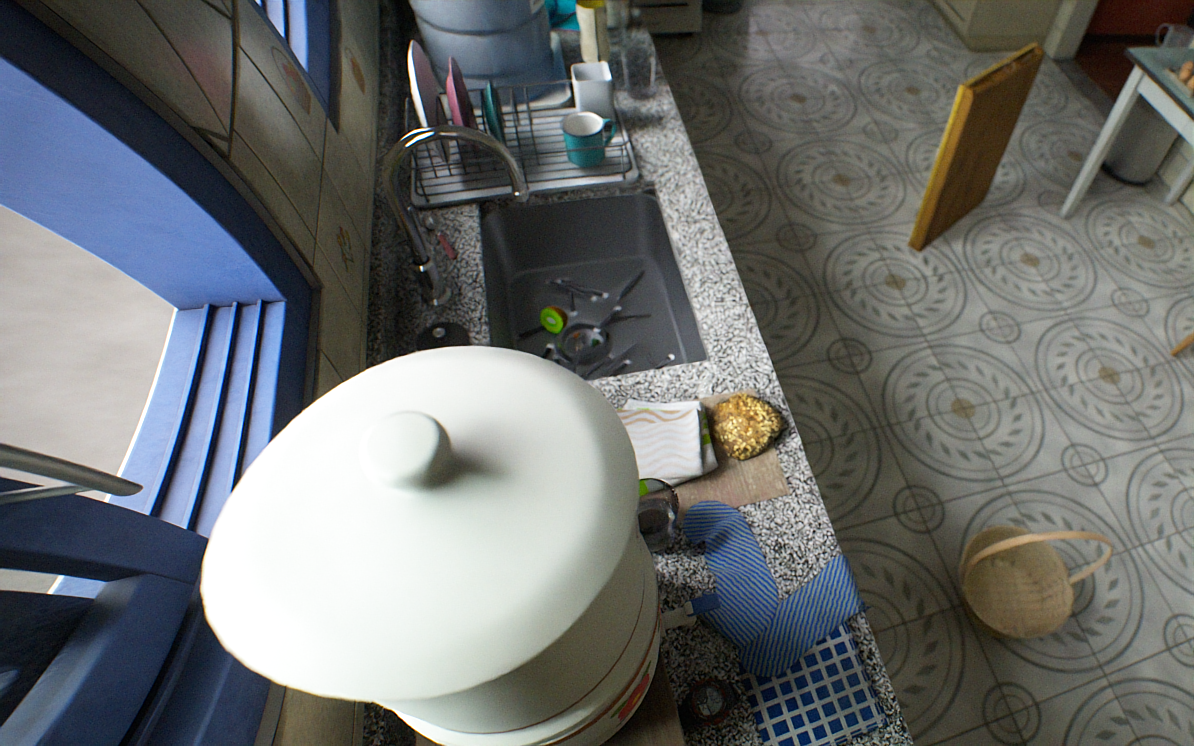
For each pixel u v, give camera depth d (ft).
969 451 7.264
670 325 4.825
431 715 1.405
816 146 9.943
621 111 4.597
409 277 3.920
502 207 4.461
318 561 1.198
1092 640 6.259
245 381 2.388
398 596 1.187
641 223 4.934
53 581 5.512
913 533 6.623
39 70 2.002
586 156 4.461
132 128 2.137
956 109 7.342
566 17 5.744
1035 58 7.859
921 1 13.142
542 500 1.331
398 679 1.157
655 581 2.043
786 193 9.250
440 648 1.173
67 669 1.745
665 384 3.748
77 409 6.263
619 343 4.672
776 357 7.621
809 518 3.411
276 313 2.570
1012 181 10.132
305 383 2.640
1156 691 6.056
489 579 1.235
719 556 3.224
